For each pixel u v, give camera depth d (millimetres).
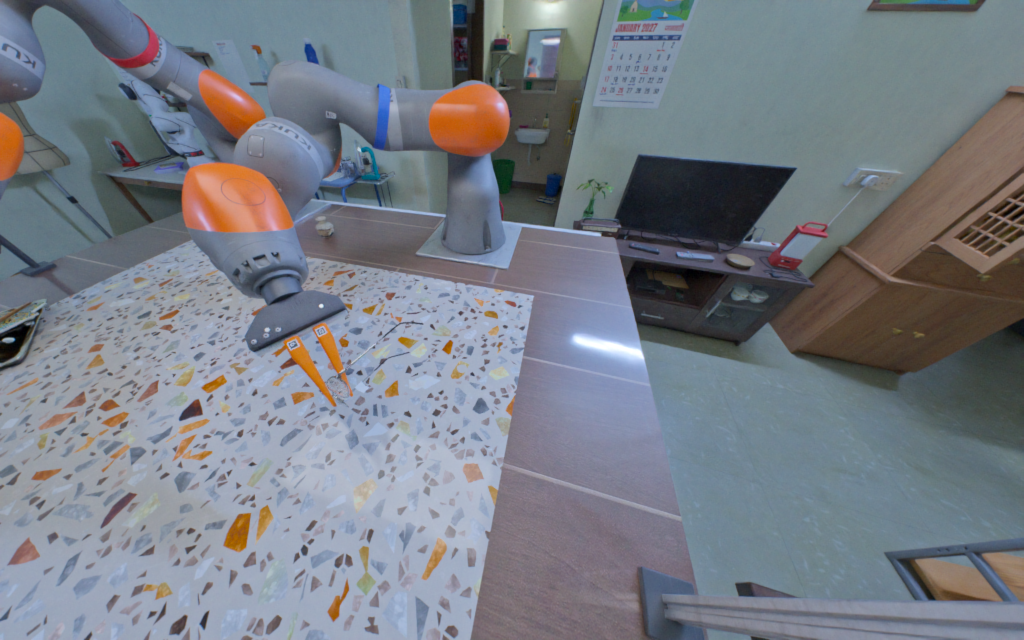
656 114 1417
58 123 2047
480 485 399
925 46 1026
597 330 639
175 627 293
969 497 1117
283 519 367
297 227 1054
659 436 455
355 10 1503
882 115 1177
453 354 582
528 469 417
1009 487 1143
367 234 1008
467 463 422
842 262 1510
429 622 299
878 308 1369
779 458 1238
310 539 352
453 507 379
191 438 447
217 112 814
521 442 447
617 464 422
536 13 2817
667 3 1158
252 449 435
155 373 543
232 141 940
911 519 1063
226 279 789
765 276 1399
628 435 456
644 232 1771
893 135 1205
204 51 1906
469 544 349
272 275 360
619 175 1655
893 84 1112
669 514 374
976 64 1013
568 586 321
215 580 322
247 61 1865
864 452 1257
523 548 347
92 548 341
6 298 728
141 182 2184
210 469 412
